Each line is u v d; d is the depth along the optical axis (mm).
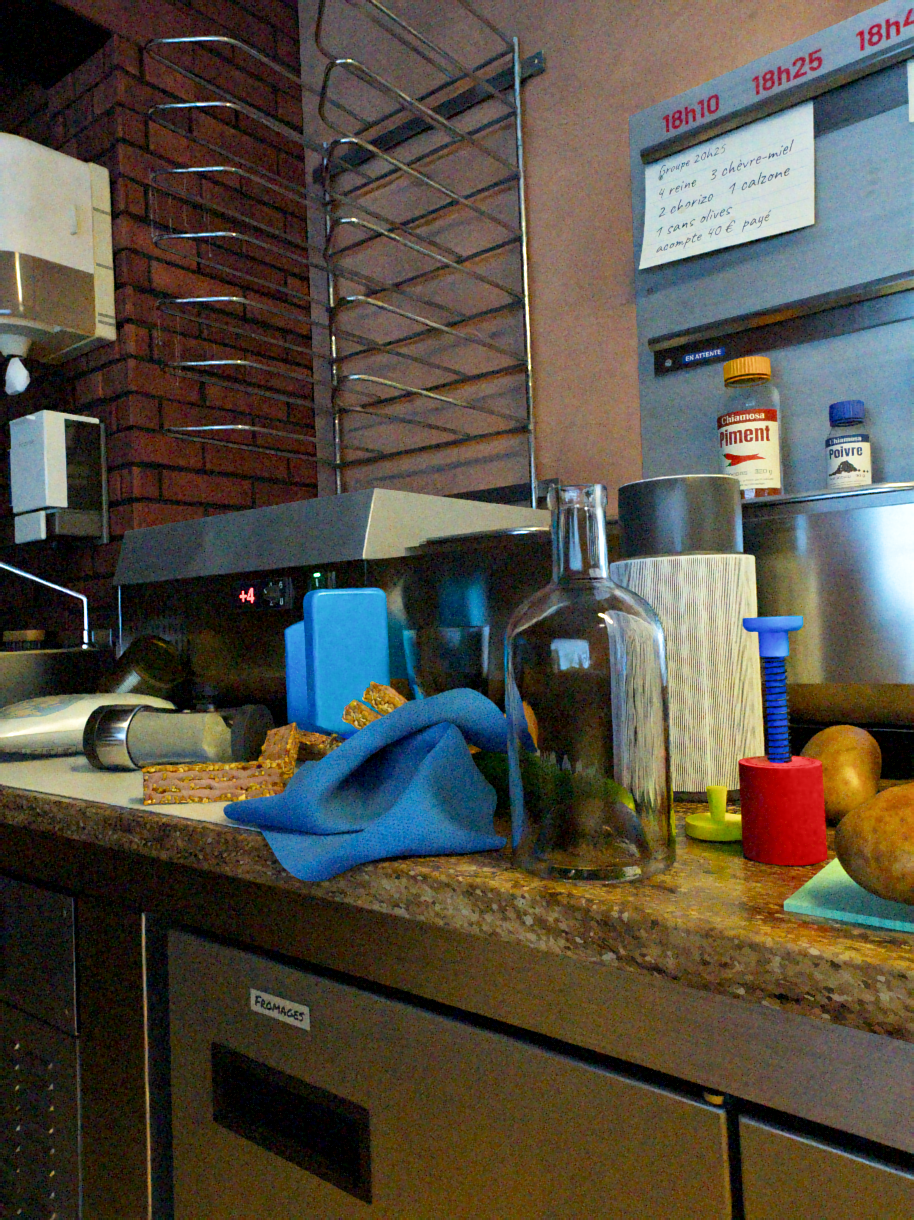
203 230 1581
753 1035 410
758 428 1122
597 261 1361
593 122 1363
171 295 1531
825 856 486
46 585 1475
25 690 1380
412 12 1592
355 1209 569
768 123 1185
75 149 1554
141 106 1497
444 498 1140
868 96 1108
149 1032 725
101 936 764
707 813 570
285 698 1166
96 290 1449
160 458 1492
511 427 1465
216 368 1587
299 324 1746
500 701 938
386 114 1634
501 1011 500
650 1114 438
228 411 1613
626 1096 446
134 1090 733
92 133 1515
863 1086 380
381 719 603
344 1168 581
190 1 1593
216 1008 659
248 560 1157
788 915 403
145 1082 723
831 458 1077
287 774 767
